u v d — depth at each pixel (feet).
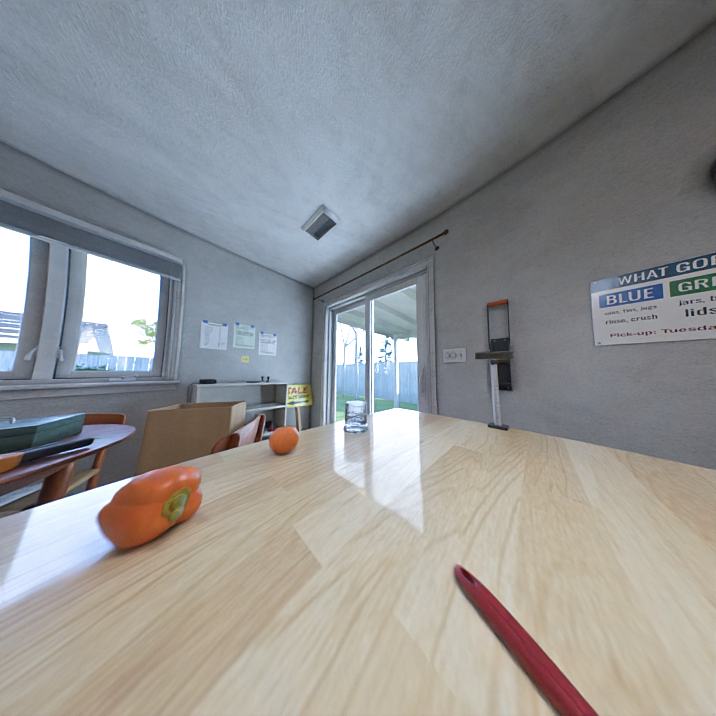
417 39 2.902
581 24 2.997
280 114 3.509
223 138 3.880
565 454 1.791
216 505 1.022
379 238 6.121
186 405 3.443
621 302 3.206
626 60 3.326
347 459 1.495
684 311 2.933
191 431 2.905
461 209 4.895
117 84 3.519
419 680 0.500
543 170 3.976
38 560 0.862
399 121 3.541
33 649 0.623
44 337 4.737
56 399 4.617
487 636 0.573
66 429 3.153
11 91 3.894
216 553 0.774
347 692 0.483
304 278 8.675
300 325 8.913
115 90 3.582
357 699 0.477
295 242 6.371
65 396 4.677
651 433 3.008
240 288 7.135
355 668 0.509
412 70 3.097
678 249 3.027
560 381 3.518
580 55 3.196
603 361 3.260
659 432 2.977
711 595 0.794
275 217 5.437
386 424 2.536
